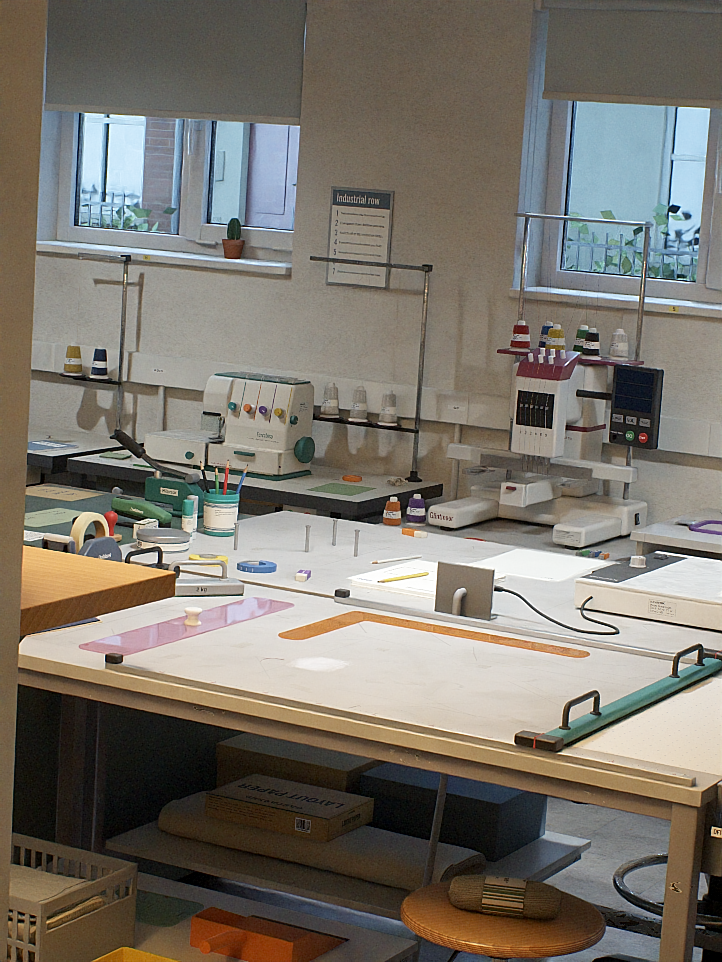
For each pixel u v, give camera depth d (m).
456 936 3.708
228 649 4.037
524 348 6.910
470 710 3.712
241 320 7.646
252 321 7.625
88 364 7.908
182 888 4.686
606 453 7.053
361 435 7.467
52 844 4.380
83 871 4.752
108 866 4.320
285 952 4.253
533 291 7.087
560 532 6.538
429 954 5.225
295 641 4.135
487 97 7.129
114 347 7.906
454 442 7.266
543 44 7.127
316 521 5.430
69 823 4.854
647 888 5.794
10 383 1.639
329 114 7.406
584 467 6.689
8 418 1.643
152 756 5.223
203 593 4.472
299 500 6.878
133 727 5.139
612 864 5.972
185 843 4.983
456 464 7.271
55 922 4.170
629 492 7.029
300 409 7.173
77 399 8.004
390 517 6.706
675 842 3.357
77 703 4.816
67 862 4.367
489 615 4.416
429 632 4.283
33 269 1.646
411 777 5.125
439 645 4.178
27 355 1.653
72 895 4.114
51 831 4.910
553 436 6.597
